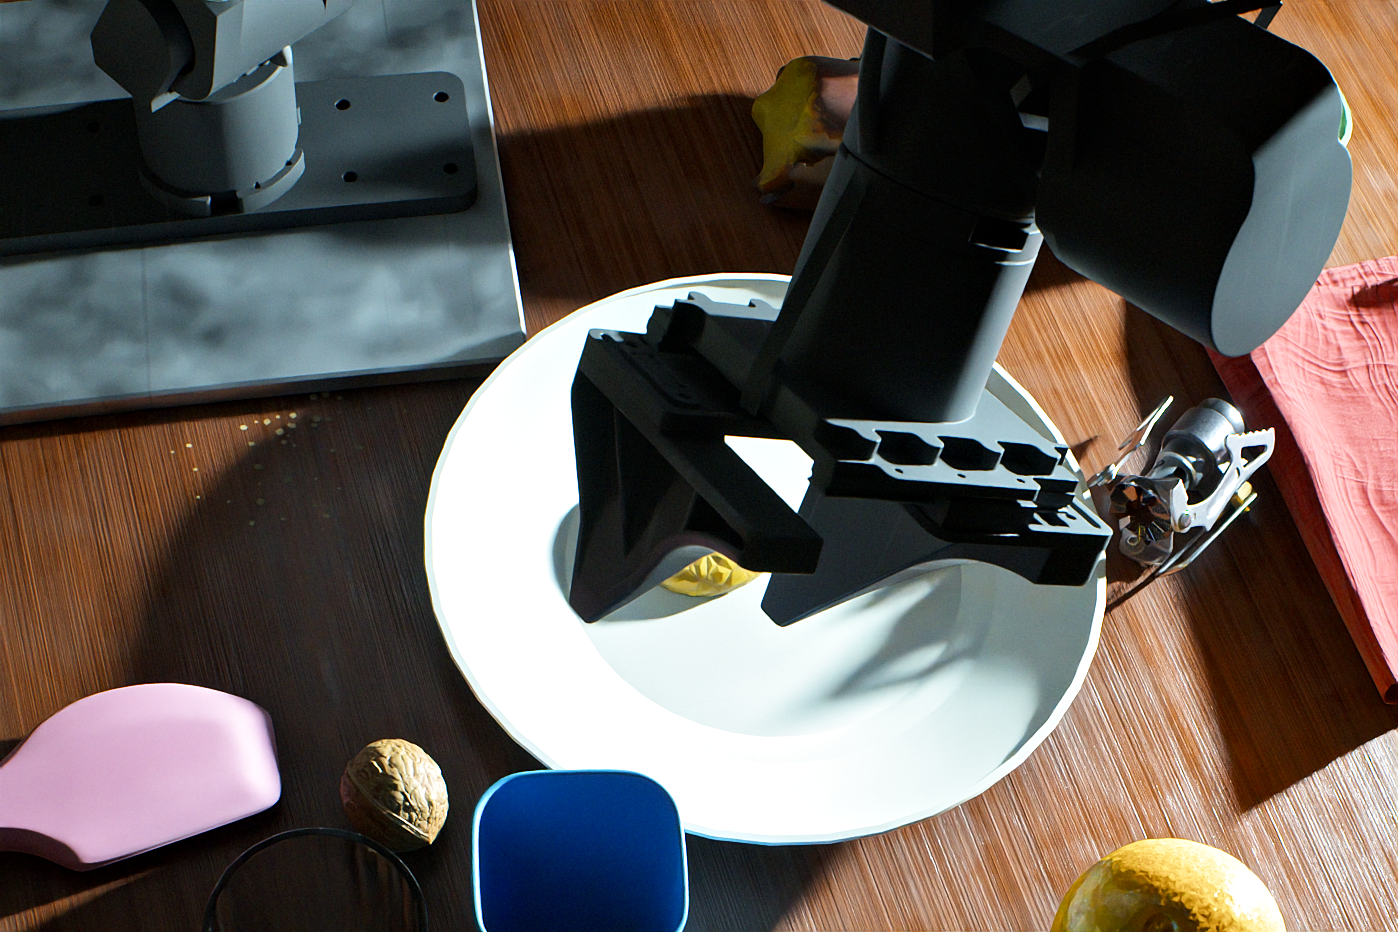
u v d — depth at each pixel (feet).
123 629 2.653
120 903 2.509
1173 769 2.798
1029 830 2.730
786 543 1.827
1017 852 2.715
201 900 2.526
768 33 3.220
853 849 2.682
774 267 3.033
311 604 2.706
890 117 1.800
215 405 2.805
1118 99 1.672
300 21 2.577
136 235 2.838
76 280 2.811
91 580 2.673
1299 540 2.977
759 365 1.888
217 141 2.743
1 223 2.792
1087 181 1.718
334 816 2.595
